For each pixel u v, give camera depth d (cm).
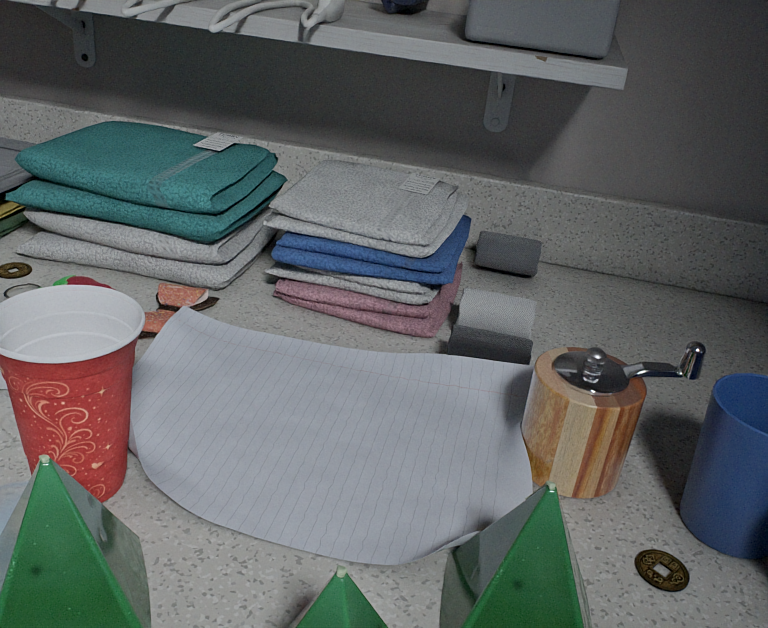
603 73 56.4
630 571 43.5
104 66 84.3
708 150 74.1
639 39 71.1
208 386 55.1
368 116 80.2
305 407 54.0
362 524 44.6
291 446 50.1
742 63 70.1
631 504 48.5
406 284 63.6
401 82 77.8
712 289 77.7
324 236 63.6
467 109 77.6
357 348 61.8
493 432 53.5
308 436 51.2
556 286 75.8
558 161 77.9
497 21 57.4
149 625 36.8
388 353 59.9
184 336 59.3
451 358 57.2
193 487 45.7
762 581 43.8
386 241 62.3
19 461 46.5
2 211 72.6
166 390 54.1
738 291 77.2
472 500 47.3
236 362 58.1
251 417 52.4
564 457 47.1
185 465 47.5
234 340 60.9
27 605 33.8
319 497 46.2
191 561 41.0
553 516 35.4
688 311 73.9
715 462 43.8
